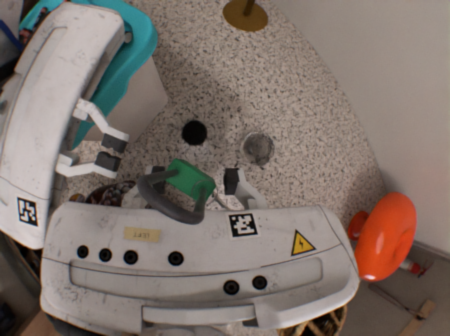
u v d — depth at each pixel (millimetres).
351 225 546
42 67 73
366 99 462
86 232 80
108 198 306
